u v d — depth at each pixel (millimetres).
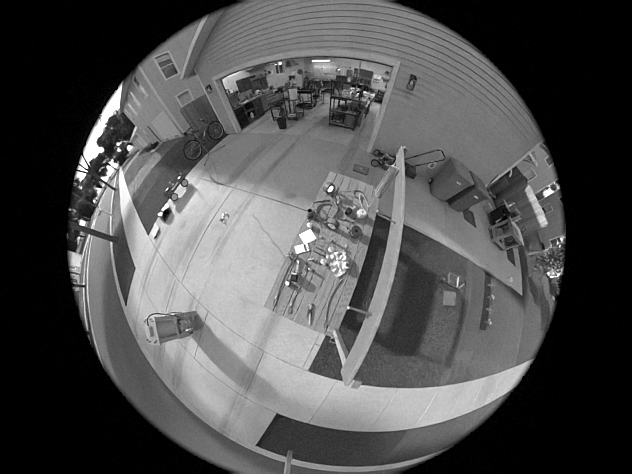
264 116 3968
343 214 1188
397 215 558
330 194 1268
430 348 1294
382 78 3545
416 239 2001
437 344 1320
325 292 958
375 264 1872
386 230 2078
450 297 1572
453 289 1646
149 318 754
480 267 1728
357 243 1091
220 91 1874
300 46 887
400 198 574
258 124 3652
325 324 871
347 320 1592
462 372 928
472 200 1696
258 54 1019
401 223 507
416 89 1037
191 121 3155
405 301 1654
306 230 1135
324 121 3524
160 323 849
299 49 949
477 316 1353
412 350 1354
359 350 364
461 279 1675
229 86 2262
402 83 1067
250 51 925
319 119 3596
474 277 1669
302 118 3656
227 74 1391
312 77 4759
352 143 2978
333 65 3733
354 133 3211
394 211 611
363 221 1163
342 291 969
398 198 601
